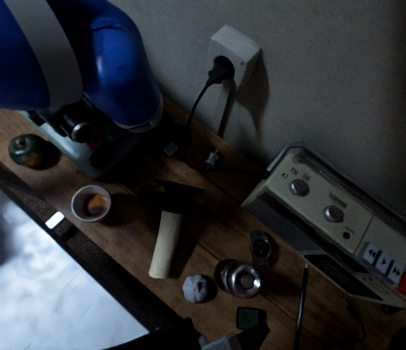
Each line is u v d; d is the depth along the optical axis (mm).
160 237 431
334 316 475
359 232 355
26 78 182
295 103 381
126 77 226
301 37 297
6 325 381
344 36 267
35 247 425
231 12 330
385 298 384
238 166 565
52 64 192
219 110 508
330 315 475
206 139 580
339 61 290
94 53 221
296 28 292
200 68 460
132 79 229
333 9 254
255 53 338
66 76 203
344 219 360
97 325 395
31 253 421
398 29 233
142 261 470
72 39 236
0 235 425
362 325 468
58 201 491
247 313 448
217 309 455
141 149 551
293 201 360
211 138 582
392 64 258
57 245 430
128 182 521
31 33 180
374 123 323
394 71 262
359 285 407
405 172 351
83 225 480
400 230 344
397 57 251
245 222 520
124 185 518
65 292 406
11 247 420
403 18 225
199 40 407
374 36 250
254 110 455
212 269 479
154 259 433
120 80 225
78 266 422
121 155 496
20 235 428
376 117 315
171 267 472
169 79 559
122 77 224
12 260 414
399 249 353
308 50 304
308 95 355
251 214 503
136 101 251
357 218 363
